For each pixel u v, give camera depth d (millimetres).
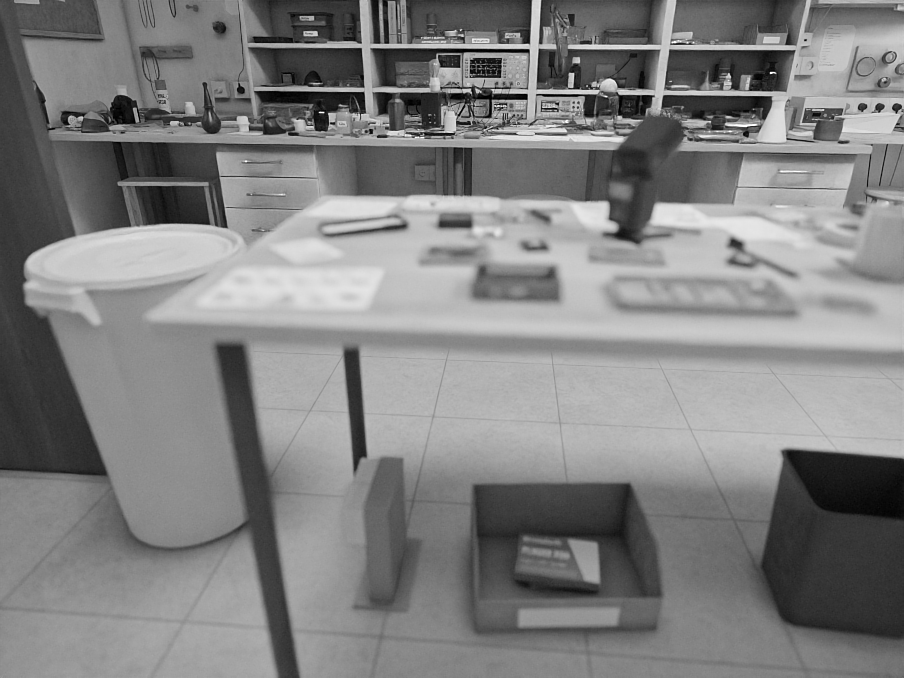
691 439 1776
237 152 2424
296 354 2277
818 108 2863
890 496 1230
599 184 3045
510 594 1250
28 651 1126
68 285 1052
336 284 792
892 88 3030
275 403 1949
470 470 1635
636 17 2989
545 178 3381
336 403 1952
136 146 3159
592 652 1131
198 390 1217
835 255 929
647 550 1221
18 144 1237
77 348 1129
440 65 2870
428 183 3447
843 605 1138
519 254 924
